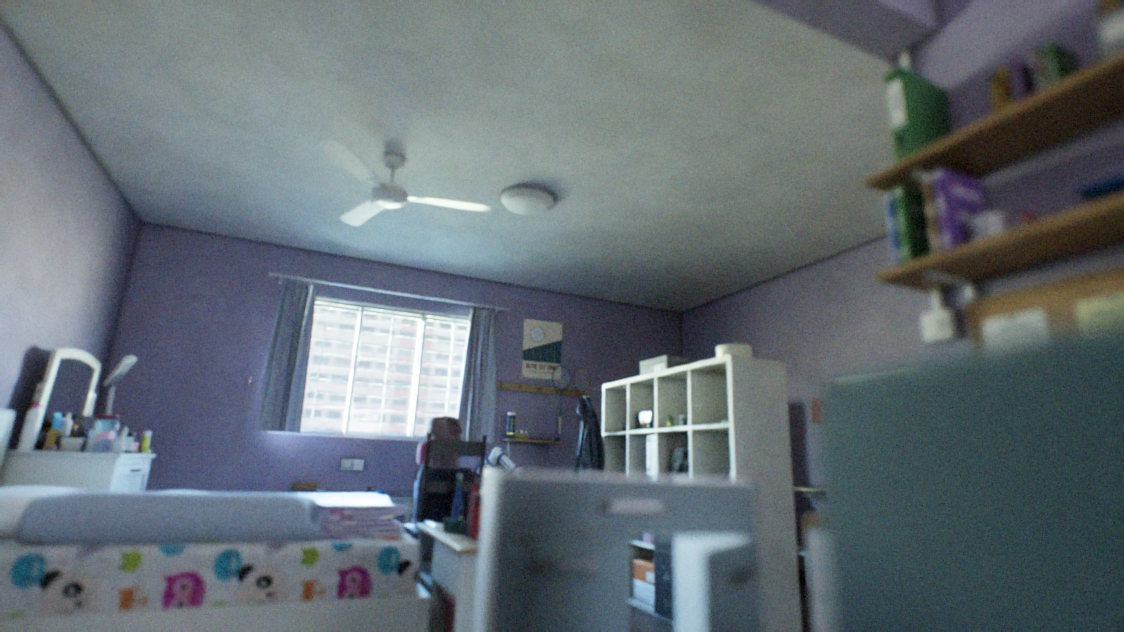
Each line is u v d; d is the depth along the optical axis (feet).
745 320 18.070
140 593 6.954
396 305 17.054
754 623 3.951
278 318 15.309
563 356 18.970
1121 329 1.300
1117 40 4.097
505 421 17.671
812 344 15.487
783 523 9.644
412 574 8.220
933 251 5.213
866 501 2.013
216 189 12.836
